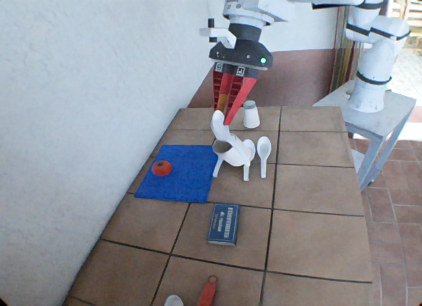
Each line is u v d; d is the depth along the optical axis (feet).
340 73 4.799
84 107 1.779
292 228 1.725
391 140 3.805
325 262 1.488
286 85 5.356
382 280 3.461
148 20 2.504
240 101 1.550
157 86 2.793
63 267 1.598
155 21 2.640
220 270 1.584
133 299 1.513
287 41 4.532
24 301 1.240
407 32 2.316
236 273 1.549
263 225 1.788
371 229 4.186
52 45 1.452
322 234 1.642
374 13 2.275
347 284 1.351
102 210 2.013
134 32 2.292
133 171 2.428
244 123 2.717
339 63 4.629
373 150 2.979
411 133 5.798
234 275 1.541
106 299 1.534
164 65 2.920
